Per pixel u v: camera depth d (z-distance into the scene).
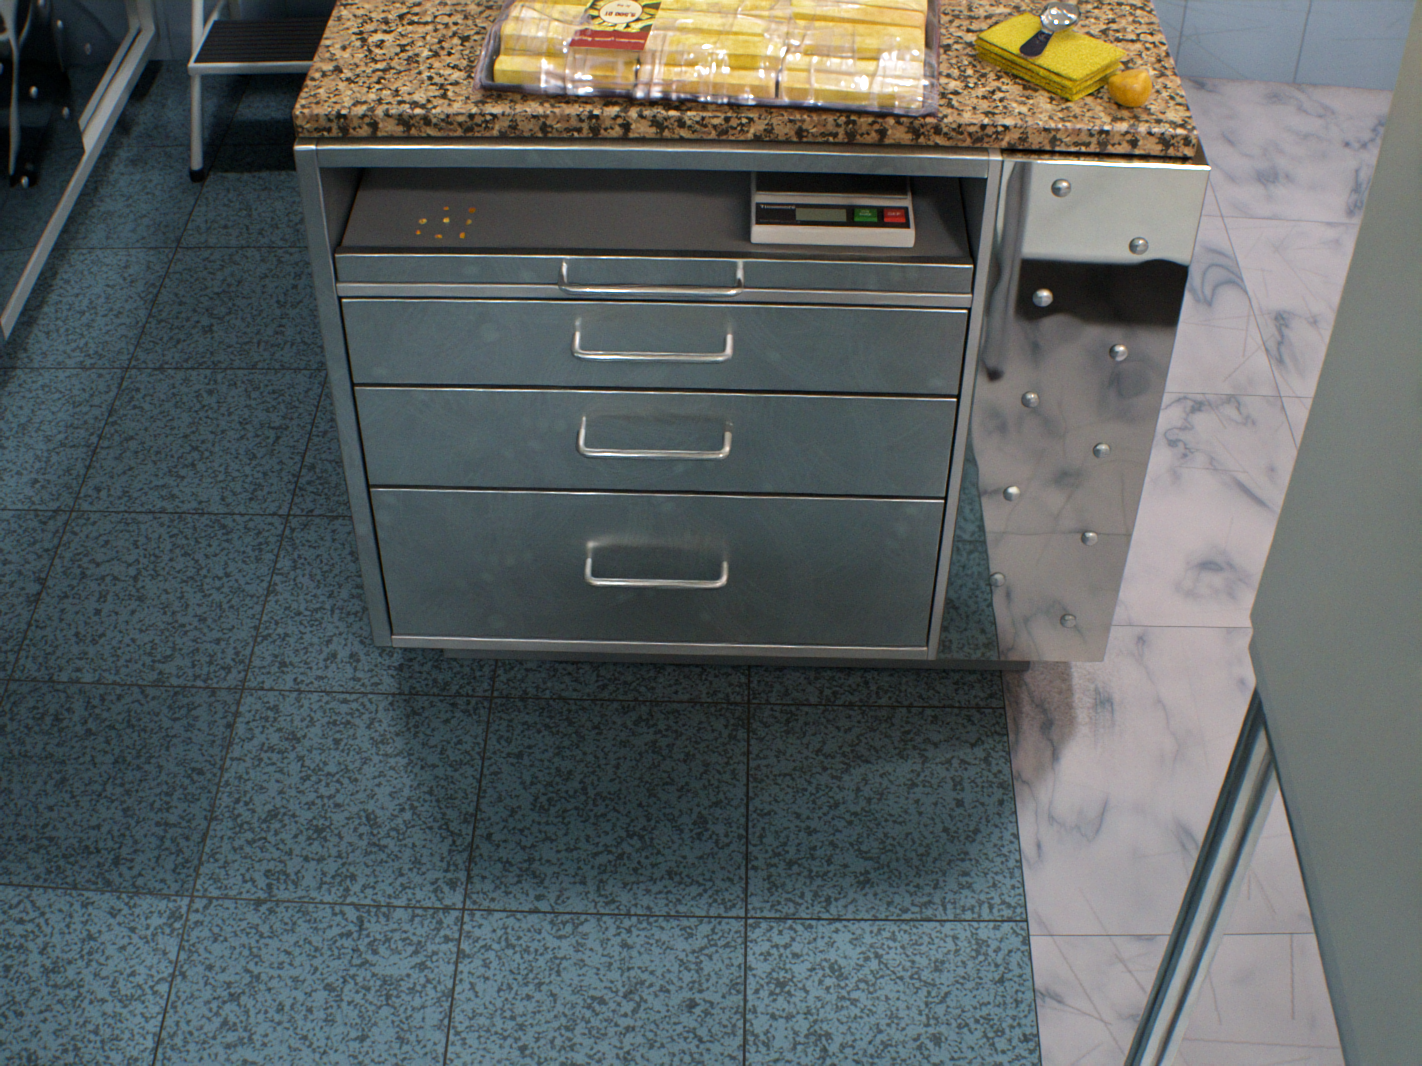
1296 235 3.151
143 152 3.295
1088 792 2.265
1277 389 2.840
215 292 2.981
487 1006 2.035
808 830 2.220
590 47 1.773
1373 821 1.012
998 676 2.402
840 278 1.886
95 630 2.434
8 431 2.727
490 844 2.197
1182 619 2.480
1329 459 1.099
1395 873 0.974
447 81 1.811
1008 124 1.769
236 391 2.798
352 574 2.519
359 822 2.216
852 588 2.202
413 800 2.242
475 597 2.224
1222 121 3.422
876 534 2.139
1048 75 1.799
